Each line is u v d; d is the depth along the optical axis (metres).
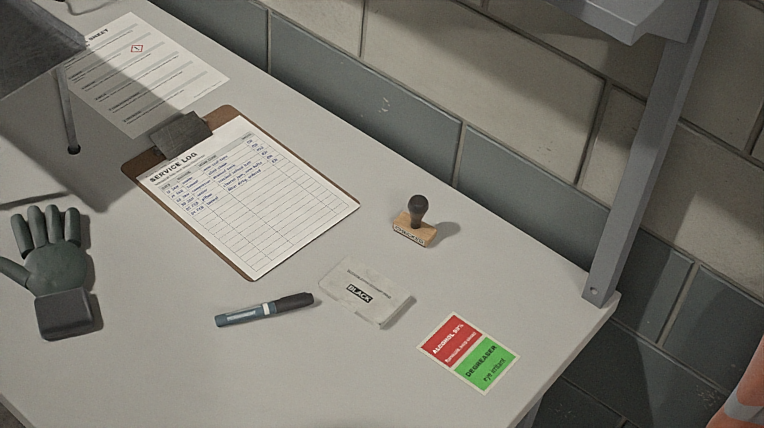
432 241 1.546
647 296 1.493
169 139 1.634
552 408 1.803
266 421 1.312
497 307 1.468
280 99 1.740
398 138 1.675
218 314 1.423
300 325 1.421
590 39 1.305
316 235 1.532
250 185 1.592
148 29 1.848
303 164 1.632
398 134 1.669
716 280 1.385
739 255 1.333
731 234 1.324
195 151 1.635
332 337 1.412
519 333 1.439
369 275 1.472
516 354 1.413
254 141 1.660
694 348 1.485
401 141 1.674
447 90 1.536
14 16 1.492
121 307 1.418
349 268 1.478
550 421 1.829
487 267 1.518
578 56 1.334
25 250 1.441
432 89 1.557
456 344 1.417
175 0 1.880
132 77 1.753
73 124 1.580
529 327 1.447
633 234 1.387
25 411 1.289
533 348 1.423
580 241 1.525
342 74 1.678
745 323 1.390
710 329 1.442
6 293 1.417
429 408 1.344
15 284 1.429
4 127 1.648
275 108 1.724
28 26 1.477
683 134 1.289
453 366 1.392
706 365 1.487
